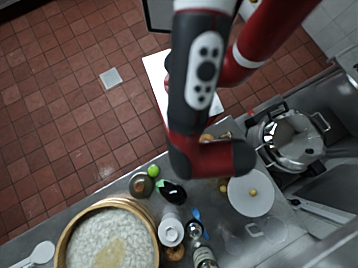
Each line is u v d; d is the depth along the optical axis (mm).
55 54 1911
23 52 1924
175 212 770
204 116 280
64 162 1686
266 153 1016
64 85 1838
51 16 2005
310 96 1512
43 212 1604
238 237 746
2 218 1600
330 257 278
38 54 1914
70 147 1712
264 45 375
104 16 1991
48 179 1658
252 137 1116
